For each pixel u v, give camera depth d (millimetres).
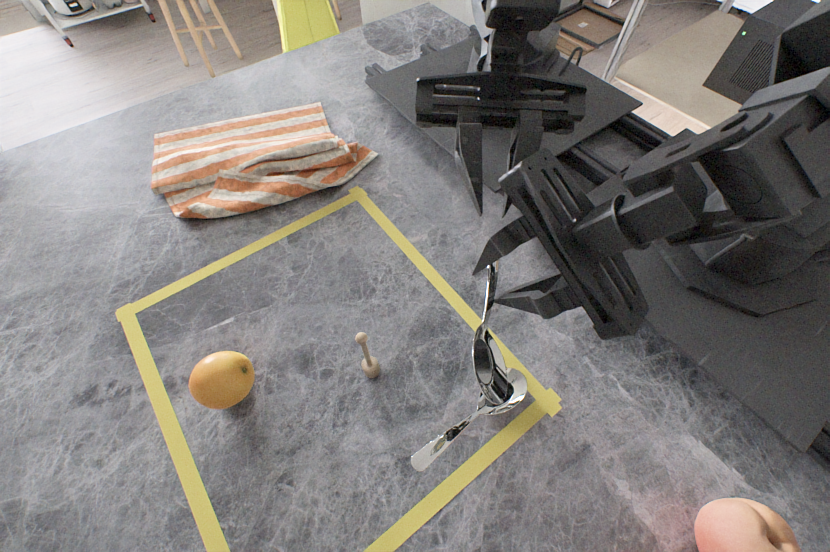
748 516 332
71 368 473
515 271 551
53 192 632
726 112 1730
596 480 409
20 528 385
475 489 404
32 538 380
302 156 655
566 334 499
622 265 290
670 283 498
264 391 458
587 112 691
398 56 857
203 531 384
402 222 599
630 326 272
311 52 865
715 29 2131
